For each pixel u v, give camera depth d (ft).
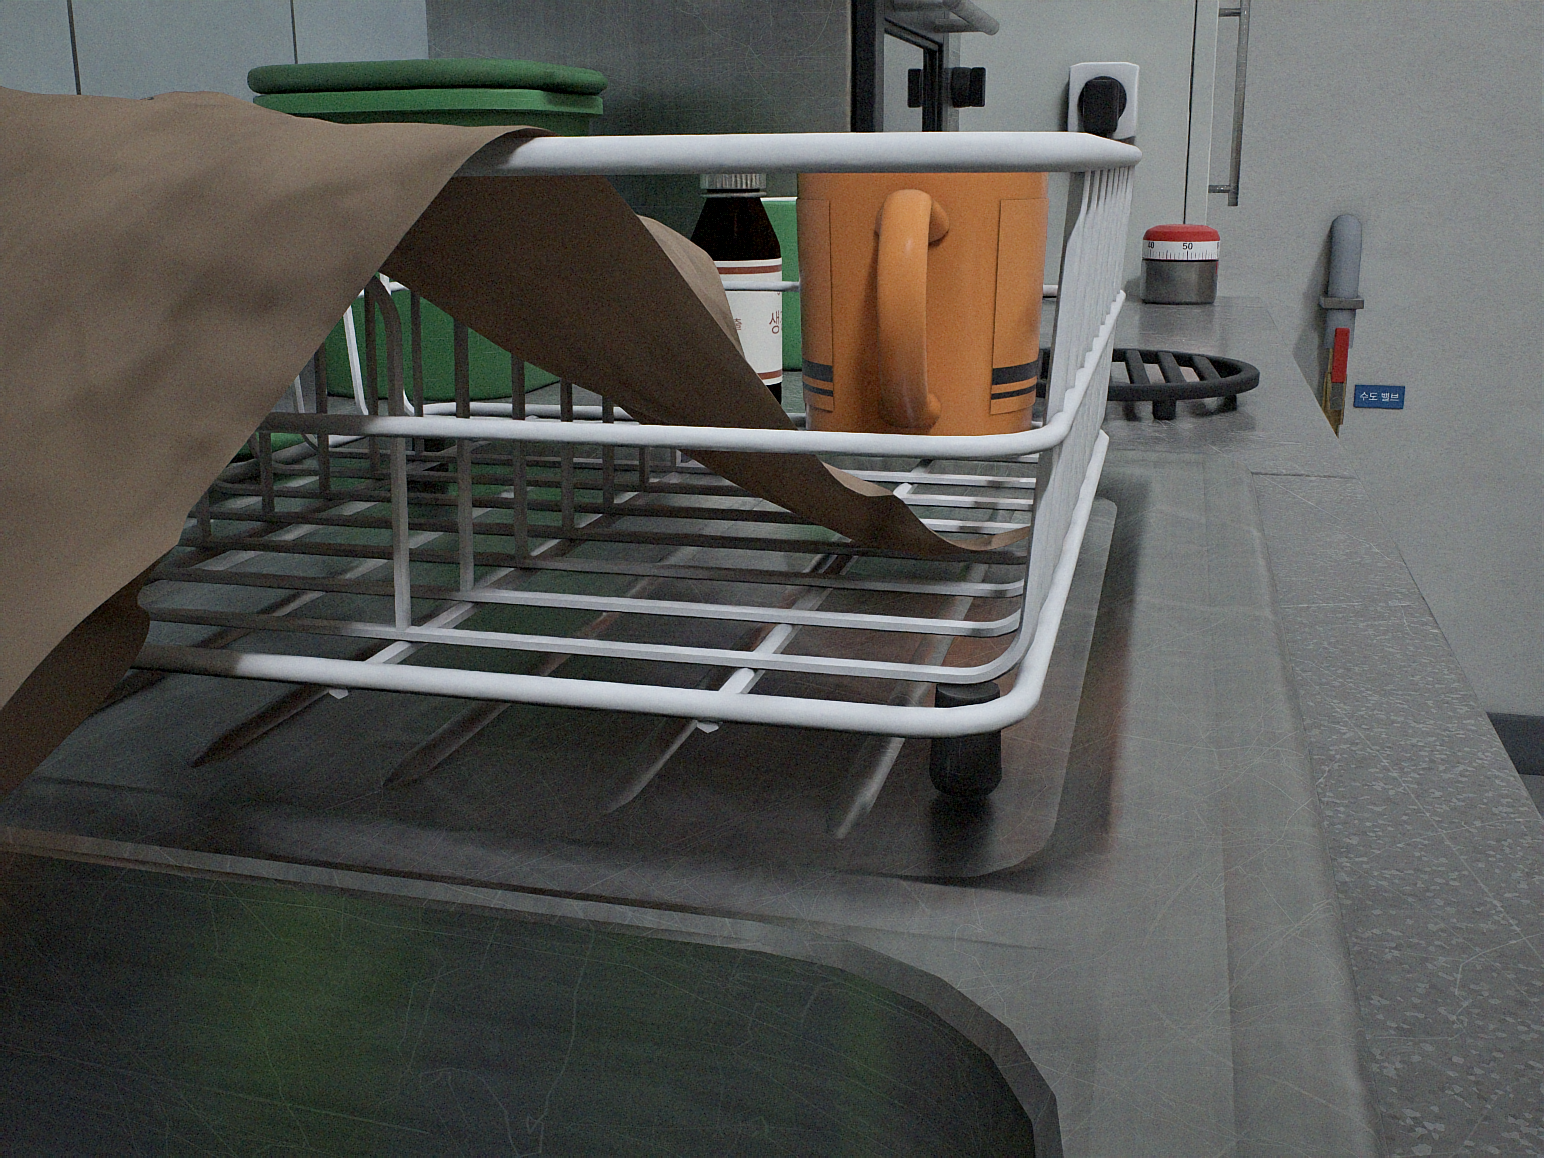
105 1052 0.874
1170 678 1.104
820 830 0.908
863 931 0.746
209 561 1.500
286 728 1.078
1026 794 0.957
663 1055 0.776
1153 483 1.765
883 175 1.493
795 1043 0.751
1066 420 0.859
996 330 1.547
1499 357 7.679
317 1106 0.841
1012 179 1.511
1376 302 7.764
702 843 0.892
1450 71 7.391
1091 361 1.101
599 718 1.094
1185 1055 0.638
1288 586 1.366
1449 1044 0.656
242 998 0.839
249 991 0.837
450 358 2.435
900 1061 0.717
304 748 1.041
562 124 2.508
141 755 1.030
